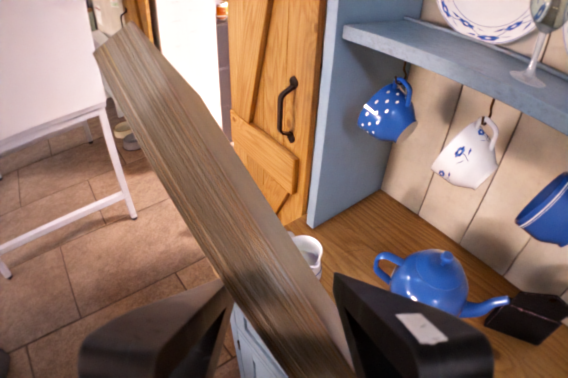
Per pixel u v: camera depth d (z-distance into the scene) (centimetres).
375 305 9.5
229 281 11.7
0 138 118.8
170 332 7.6
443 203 68.7
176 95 12.1
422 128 66.3
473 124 38.5
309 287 14.8
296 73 82.3
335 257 66.1
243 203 11.8
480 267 63.8
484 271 62.9
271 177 110.0
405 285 50.7
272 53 87.8
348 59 50.8
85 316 142.5
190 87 19.8
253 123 110.5
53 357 123.9
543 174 48.3
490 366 6.2
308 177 97.6
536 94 29.7
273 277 11.6
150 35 169.6
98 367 6.3
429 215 73.1
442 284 47.4
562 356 46.4
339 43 47.7
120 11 225.4
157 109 12.1
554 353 47.1
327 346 11.4
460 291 48.2
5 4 94.8
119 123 274.6
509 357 47.9
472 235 65.1
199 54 194.8
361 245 68.7
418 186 72.9
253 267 11.7
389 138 48.2
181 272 166.7
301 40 75.9
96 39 266.1
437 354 6.4
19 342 126.3
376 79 58.1
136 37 12.3
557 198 30.0
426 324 7.6
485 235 62.4
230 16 99.0
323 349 11.4
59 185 217.3
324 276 62.5
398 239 70.1
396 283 52.7
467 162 37.9
